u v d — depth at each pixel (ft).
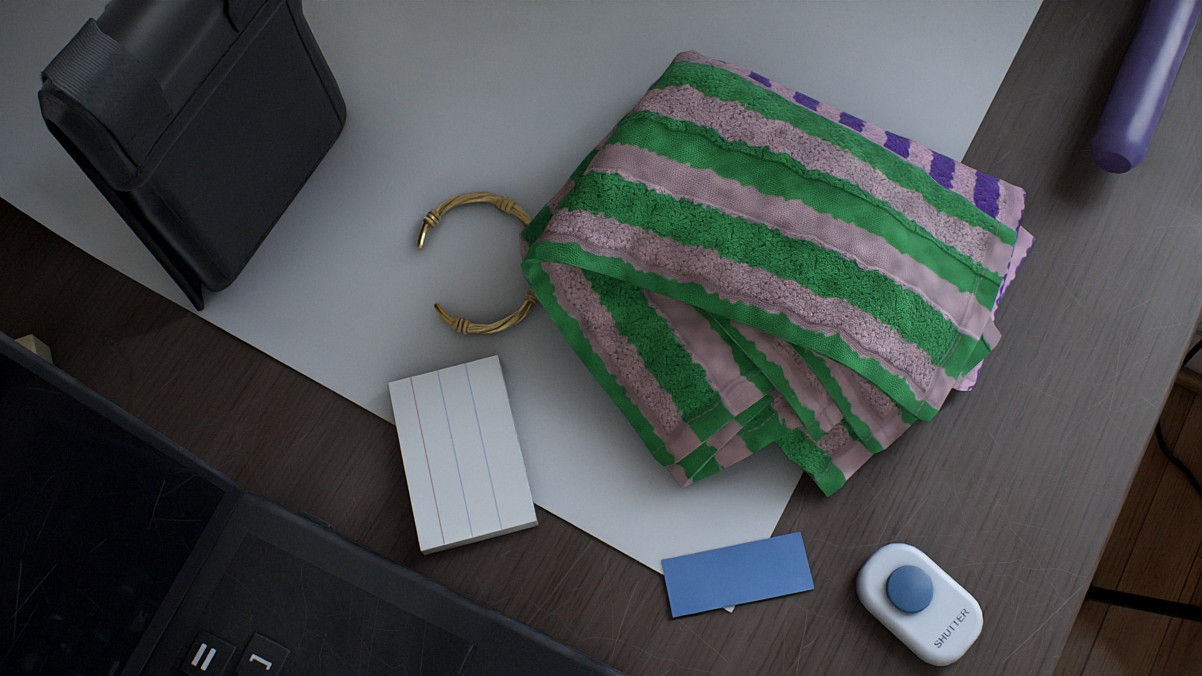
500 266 1.889
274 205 1.869
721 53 2.008
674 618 1.697
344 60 2.030
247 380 1.843
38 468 1.423
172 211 1.647
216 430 1.818
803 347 1.655
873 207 1.695
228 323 1.873
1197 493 4.161
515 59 2.018
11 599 1.437
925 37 2.004
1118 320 1.825
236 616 1.668
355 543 1.705
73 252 1.929
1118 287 1.843
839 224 1.677
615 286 1.733
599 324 1.741
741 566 1.713
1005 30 2.003
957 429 1.776
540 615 1.705
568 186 1.772
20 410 1.383
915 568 1.665
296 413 1.822
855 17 2.022
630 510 1.748
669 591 1.704
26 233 1.944
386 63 2.025
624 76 1.999
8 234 1.945
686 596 1.701
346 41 2.043
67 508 1.472
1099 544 1.711
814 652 1.674
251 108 1.689
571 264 1.680
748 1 2.041
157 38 1.411
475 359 1.837
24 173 1.898
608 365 1.746
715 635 1.687
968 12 2.017
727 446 1.713
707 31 2.023
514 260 1.892
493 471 1.748
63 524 1.473
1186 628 4.008
